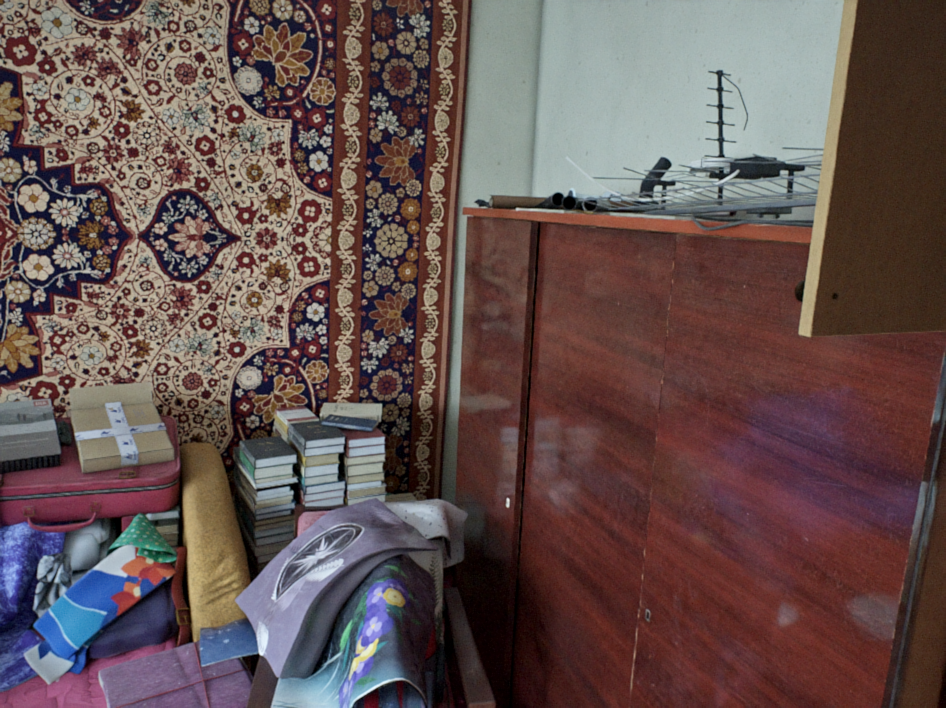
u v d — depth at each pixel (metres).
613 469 1.634
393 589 1.689
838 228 0.792
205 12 2.491
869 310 0.837
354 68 2.725
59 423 2.355
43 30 2.322
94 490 2.140
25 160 2.375
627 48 2.489
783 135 1.901
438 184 2.956
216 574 2.018
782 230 1.158
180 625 2.018
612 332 1.614
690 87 2.214
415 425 3.137
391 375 3.040
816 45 1.797
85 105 2.407
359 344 2.953
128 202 2.513
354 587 1.753
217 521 2.141
